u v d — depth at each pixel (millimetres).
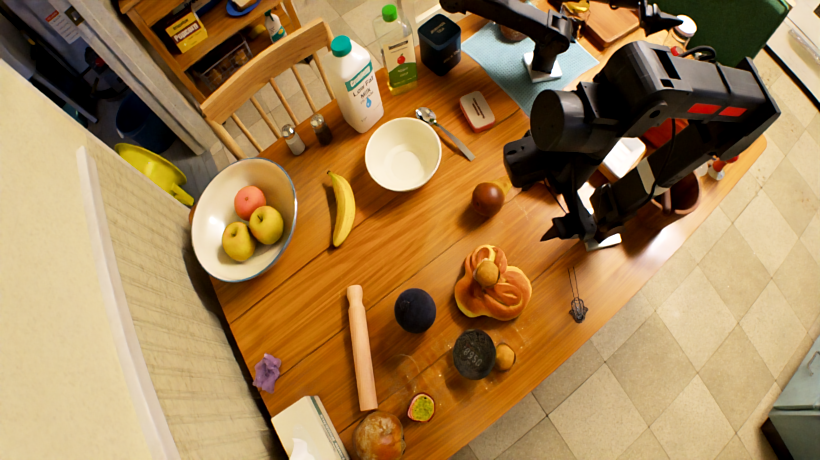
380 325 805
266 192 901
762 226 1515
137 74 1341
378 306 817
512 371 754
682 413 1334
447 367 768
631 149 843
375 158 885
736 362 1361
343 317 816
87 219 543
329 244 867
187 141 1785
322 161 932
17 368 296
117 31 1171
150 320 596
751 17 896
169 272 751
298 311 828
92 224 539
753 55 957
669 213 710
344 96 822
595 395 1398
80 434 336
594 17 995
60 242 456
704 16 1028
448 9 831
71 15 1013
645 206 760
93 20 1070
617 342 1448
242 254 826
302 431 682
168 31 1439
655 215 744
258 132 1897
